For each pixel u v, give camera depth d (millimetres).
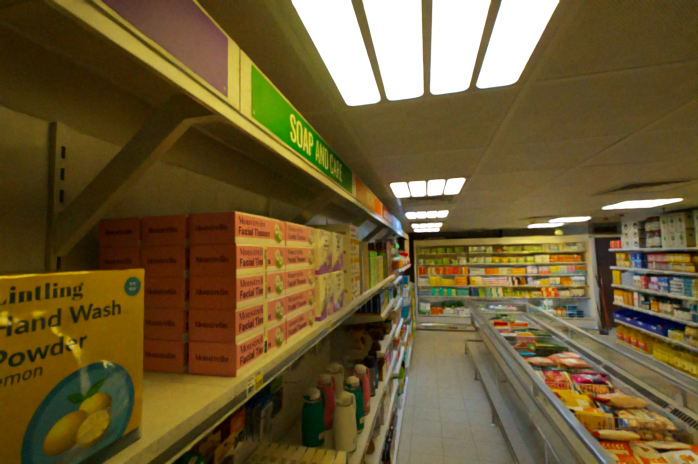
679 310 4323
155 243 691
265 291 748
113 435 385
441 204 3389
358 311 2573
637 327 5170
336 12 651
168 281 677
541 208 3913
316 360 2299
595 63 867
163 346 670
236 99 607
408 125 1260
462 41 750
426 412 3682
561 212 4395
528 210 4084
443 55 801
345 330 3122
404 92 982
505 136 1406
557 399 2003
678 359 4328
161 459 420
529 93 1024
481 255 8065
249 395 628
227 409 560
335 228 1639
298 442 1694
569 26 720
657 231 4670
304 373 2072
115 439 387
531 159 1775
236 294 638
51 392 323
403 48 770
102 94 877
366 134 1345
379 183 2286
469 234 7661
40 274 322
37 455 309
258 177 1687
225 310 641
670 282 4454
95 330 368
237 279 642
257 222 730
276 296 805
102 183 672
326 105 1073
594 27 725
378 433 2305
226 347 636
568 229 7761
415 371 4957
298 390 1969
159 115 648
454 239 7551
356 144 1463
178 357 660
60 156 713
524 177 2212
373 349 2543
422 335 7088
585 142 1520
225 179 1406
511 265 7888
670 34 755
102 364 374
